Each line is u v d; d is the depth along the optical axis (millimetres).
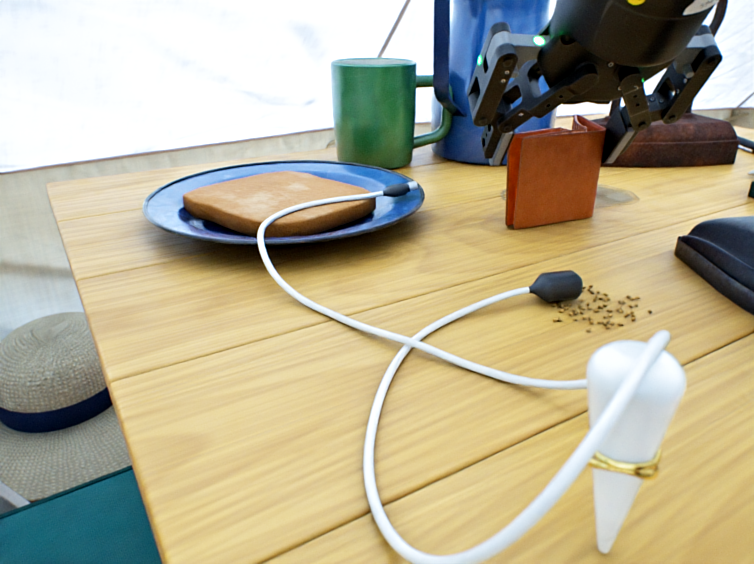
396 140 558
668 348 277
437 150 617
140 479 201
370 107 537
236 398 241
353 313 309
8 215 1079
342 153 572
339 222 409
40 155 1041
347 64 529
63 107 929
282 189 445
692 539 178
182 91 1017
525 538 178
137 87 953
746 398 242
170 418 229
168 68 937
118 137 1085
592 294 328
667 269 360
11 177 1059
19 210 1087
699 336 287
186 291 330
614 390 145
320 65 1122
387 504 192
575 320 299
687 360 268
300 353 272
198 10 835
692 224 433
